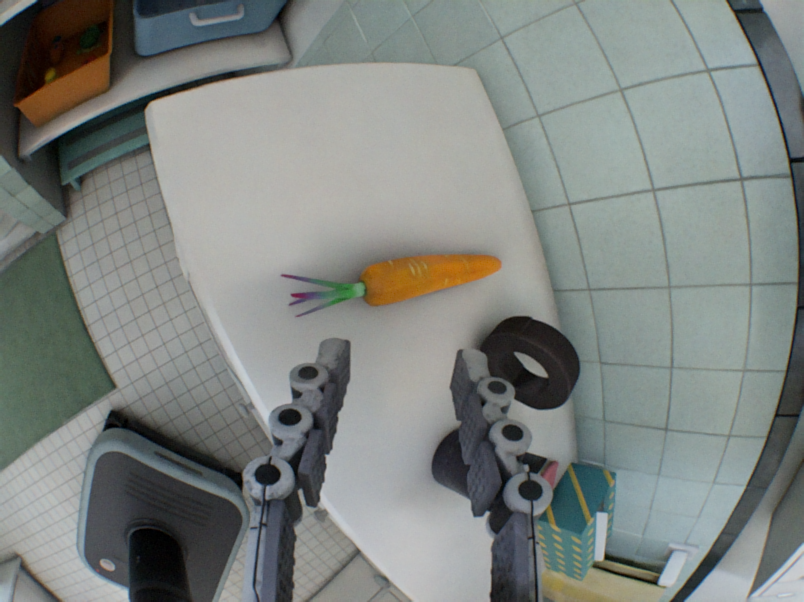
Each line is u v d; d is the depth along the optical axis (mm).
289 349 208
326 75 222
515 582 56
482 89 335
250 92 188
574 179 337
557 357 243
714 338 260
